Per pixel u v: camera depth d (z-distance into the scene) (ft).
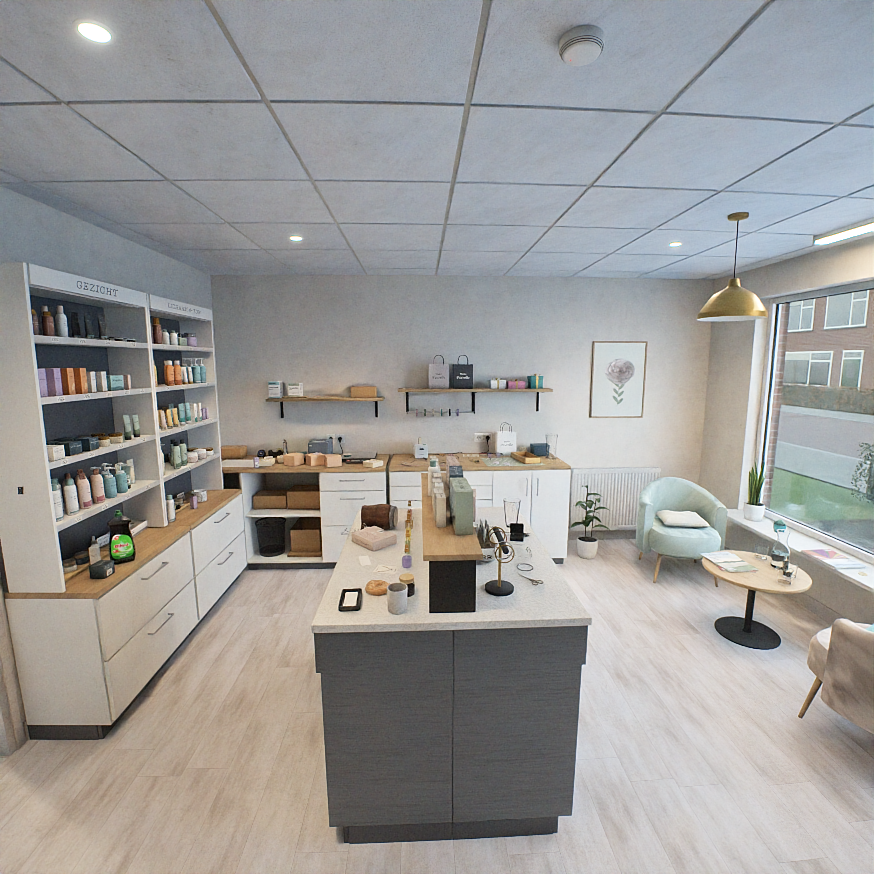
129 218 8.089
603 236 9.414
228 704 7.659
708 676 8.334
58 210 7.546
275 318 13.607
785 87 4.189
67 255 7.772
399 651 5.033
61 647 6.589
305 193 7.039
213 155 5.685
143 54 3.749
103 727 6.863
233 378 13.797
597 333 14.127
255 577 12.351
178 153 5.606
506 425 14.403
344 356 13.863
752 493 12.097
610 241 9.794
